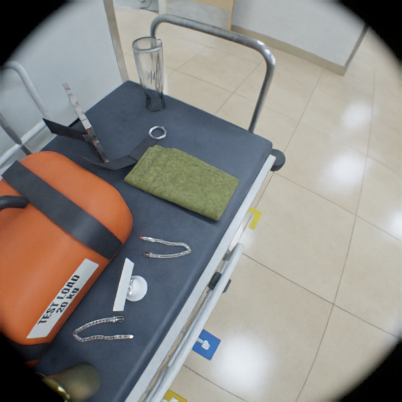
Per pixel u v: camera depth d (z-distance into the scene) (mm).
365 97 1913
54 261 312
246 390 833
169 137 621
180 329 469
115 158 575
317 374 867
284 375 866
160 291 427
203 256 468
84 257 348
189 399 806
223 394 822
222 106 1659
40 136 717
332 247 1168
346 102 1833
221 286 500
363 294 1049
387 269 1119
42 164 385
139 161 565
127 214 437
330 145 1543
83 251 344
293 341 937
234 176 571
